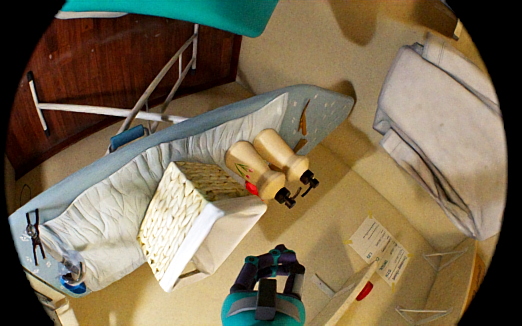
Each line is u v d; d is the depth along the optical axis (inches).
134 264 20.23
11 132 22.23
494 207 16.13
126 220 15.73
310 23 35.62
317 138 33.34
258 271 9.44
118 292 21.73
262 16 10.65
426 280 28.27
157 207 15.79
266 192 17.61
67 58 25.91
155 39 37.86
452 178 21.33
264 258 9.24
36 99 24.19
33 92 22.79
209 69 53.48
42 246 7.27
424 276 28.83
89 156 34.60
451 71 16.29
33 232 7.12
